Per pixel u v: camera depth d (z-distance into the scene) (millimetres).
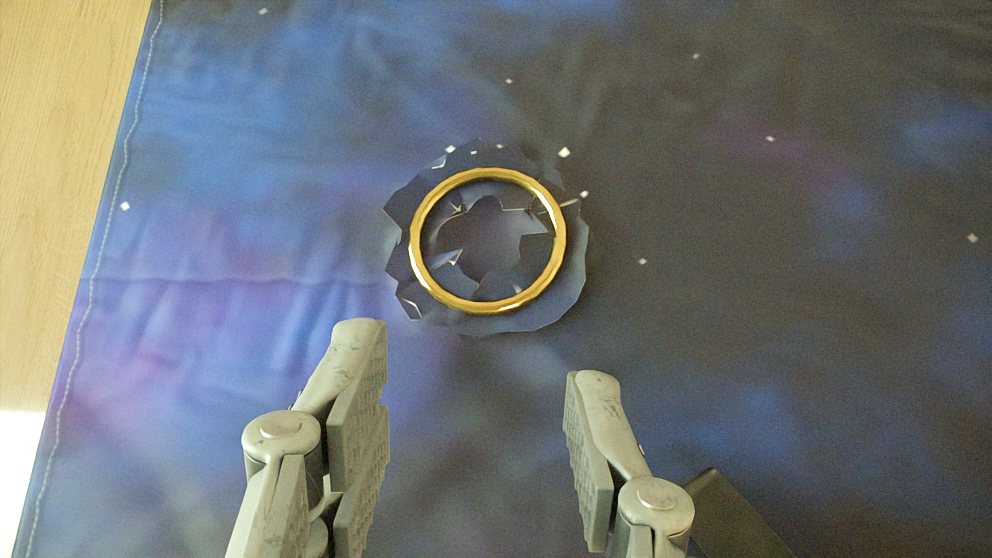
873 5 313
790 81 305
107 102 348
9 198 336
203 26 357
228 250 310
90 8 372
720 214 288
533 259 288
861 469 249
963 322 262
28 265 322
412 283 292
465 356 281
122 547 271
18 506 283
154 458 282
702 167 296
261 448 130
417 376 281
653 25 324
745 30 317
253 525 112
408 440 272
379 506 265
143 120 341
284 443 131
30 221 330
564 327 279
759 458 255
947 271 269
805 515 246
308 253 305
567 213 295
